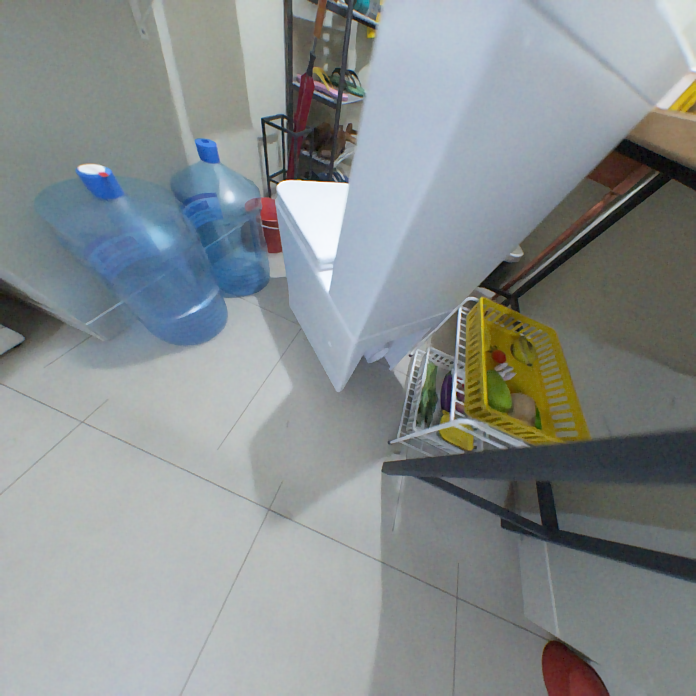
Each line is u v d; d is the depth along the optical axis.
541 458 0.248
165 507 0.535
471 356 0.567
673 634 0.390
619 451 0.189
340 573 0.549
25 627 0.405
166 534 0.511
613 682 0.565
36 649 0.397
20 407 0.568
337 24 1.084
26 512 0.478
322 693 0.447
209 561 0.505
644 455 0.174
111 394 0.631
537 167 0.260
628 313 0.677
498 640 0.554
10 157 0.410
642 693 0.568
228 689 0.423
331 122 1.425
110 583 0.455
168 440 0.607
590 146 0.274
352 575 0.552
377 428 0.770
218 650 0.444
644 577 0.444
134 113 0.542
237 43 0.693
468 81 0.155
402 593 0.557
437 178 0.206
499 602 0.595
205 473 0.588
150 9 0.494
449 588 0.585
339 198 0.702
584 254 0.929
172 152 0.654
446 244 0.309
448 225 0.274
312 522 0.588
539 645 0.568
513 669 0.533
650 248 0.697
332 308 0.512
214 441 0.632
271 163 1.068
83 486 0.520
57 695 0.379
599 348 0.712
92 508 0.505
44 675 0.386
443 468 0.406
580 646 0.483
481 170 0.223
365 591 0.542
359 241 0.333
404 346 0.806
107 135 0.515
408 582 0.571
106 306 0.665
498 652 0.542
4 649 0.389
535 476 0.260
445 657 0.516
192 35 0.582
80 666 0.398
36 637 0.403
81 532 0.482
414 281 0.356
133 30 0.484
